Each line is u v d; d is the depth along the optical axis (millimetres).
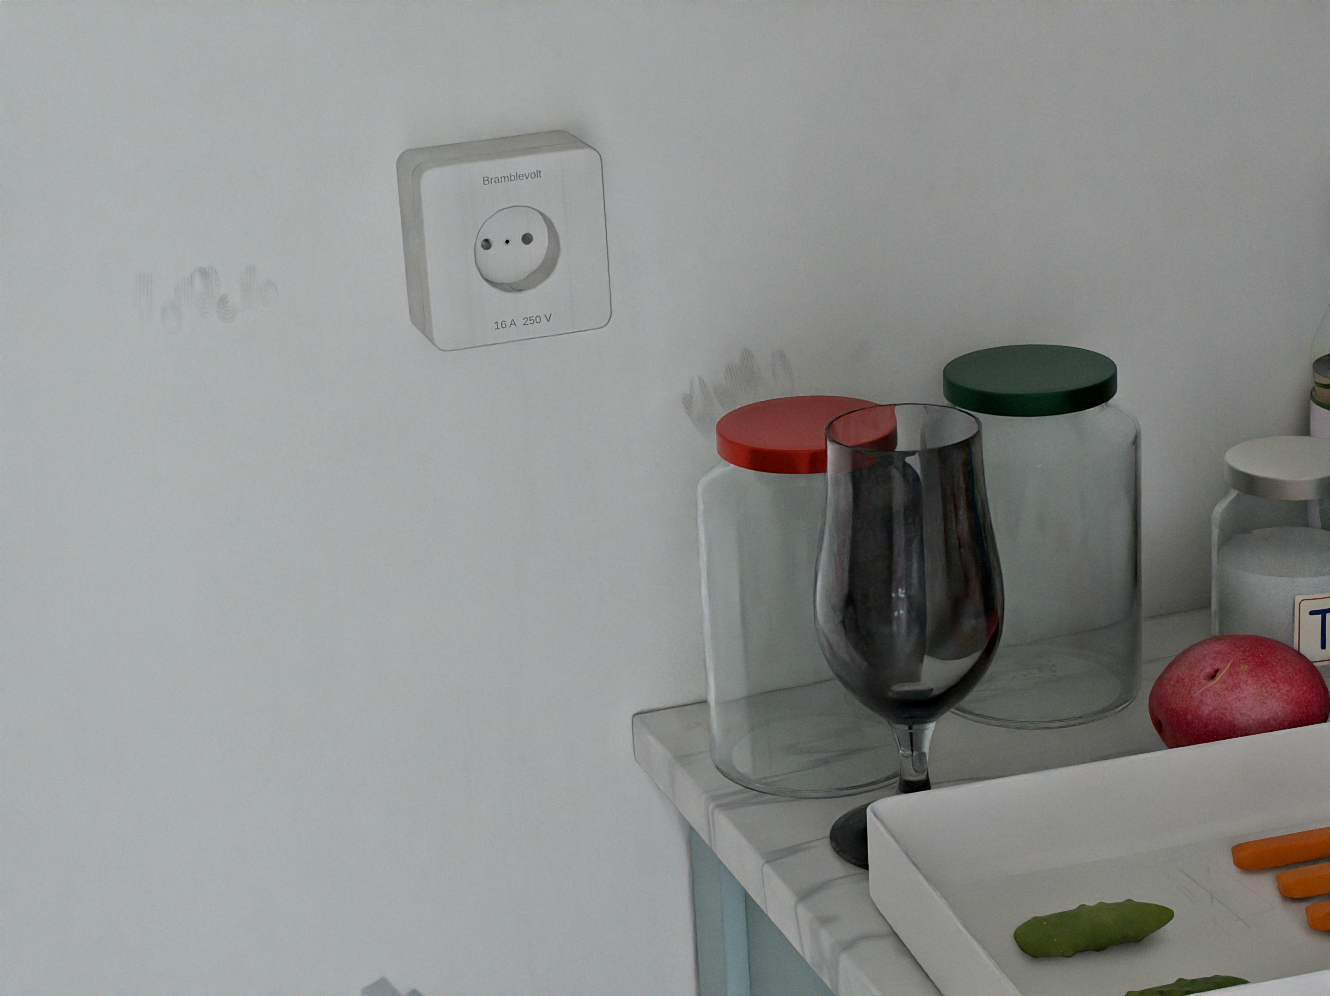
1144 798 1243
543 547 1383
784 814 1306
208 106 1268
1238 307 1470
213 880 1378
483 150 1292
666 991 1479
